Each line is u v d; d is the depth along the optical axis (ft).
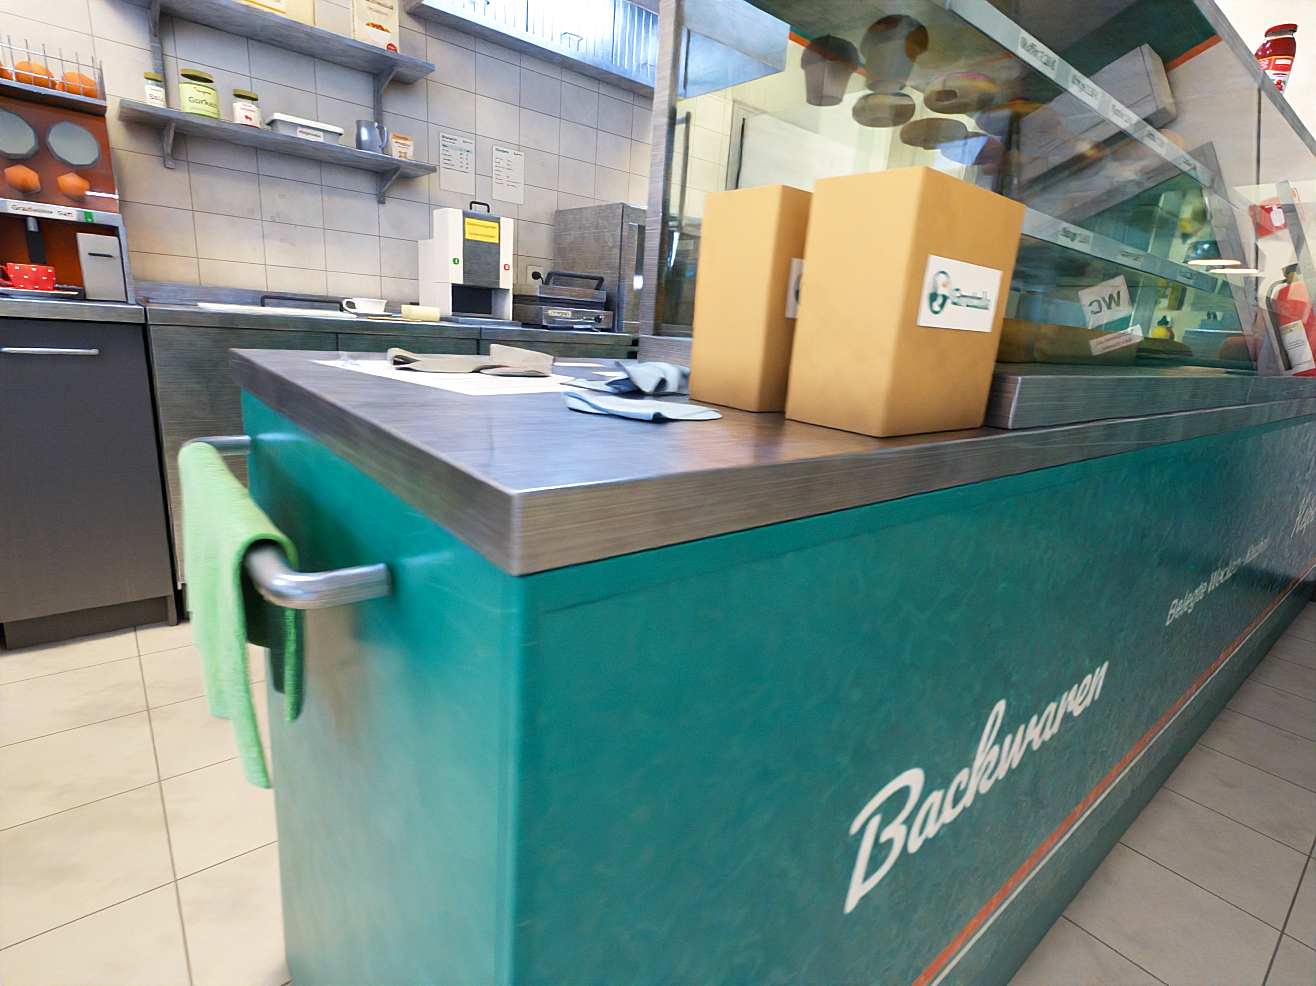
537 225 10.024
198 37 7.139
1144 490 2.951
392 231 8.769
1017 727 2.612
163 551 6.181
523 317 8.814
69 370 5.485
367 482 1.501
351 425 1.504
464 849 1.268
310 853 2.519
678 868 1.394
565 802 1.139
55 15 6.470
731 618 1.310
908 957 2.427
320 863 2.386
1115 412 2.567
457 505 1.093
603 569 1.071
